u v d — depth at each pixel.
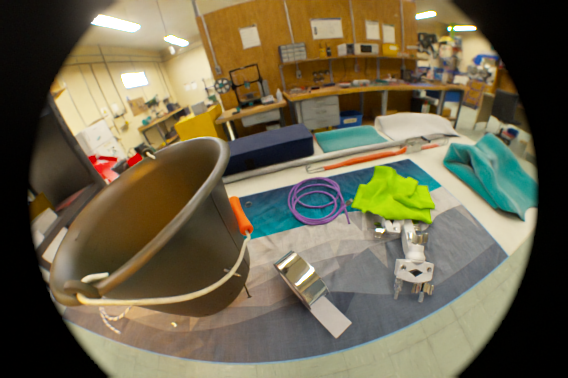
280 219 0.406
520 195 0.229
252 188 0.530
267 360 0.182
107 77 2.168
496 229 0.217
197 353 0.193
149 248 0.093
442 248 0.245
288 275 0.204
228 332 0.223
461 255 0.218
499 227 0.216
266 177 0.562
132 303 0.082
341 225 0.355
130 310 0.254
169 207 0.341
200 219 0.158
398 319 0.186
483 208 0.268
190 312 0.197
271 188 0.510
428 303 0.186
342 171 0.506
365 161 0.520
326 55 1.839
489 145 0.329
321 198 0.433
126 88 2.798
